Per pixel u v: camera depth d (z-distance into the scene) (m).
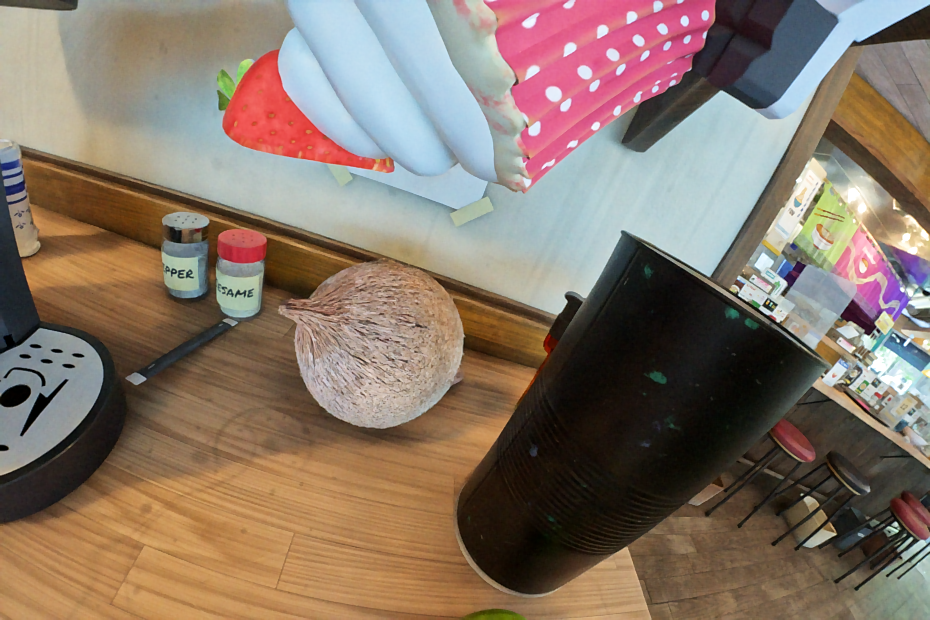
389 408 0.188
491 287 0.361
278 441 0.192
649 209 0.319
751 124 0.268
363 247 0.331
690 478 0.101
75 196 0.246
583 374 0.120
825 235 2.127
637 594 0.185
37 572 0.068
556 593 0.173
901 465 1.463
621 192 0.310
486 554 0.162
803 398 1.526
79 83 0.200
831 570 1.272
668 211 0.320
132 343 0.190
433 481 0.216
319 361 0.174
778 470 1.754
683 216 0.323
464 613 0.147
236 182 0.284
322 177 0.291
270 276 0.319
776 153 0.282
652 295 0.097
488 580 0.166
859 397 1.424
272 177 0.286
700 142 0.281
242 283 0.245
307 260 0.313
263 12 0.206
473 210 0.310
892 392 1.374
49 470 0.088
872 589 1.184
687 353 0.089
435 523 0.190
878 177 1.263
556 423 0.128
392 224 0.320
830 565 1.308
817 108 0.245
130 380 0.157
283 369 0.244
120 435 0.139
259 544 0.137
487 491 0.165
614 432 0.108
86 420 0.112
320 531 0.157
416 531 0.180
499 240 0.334
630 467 0.106
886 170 1.152
